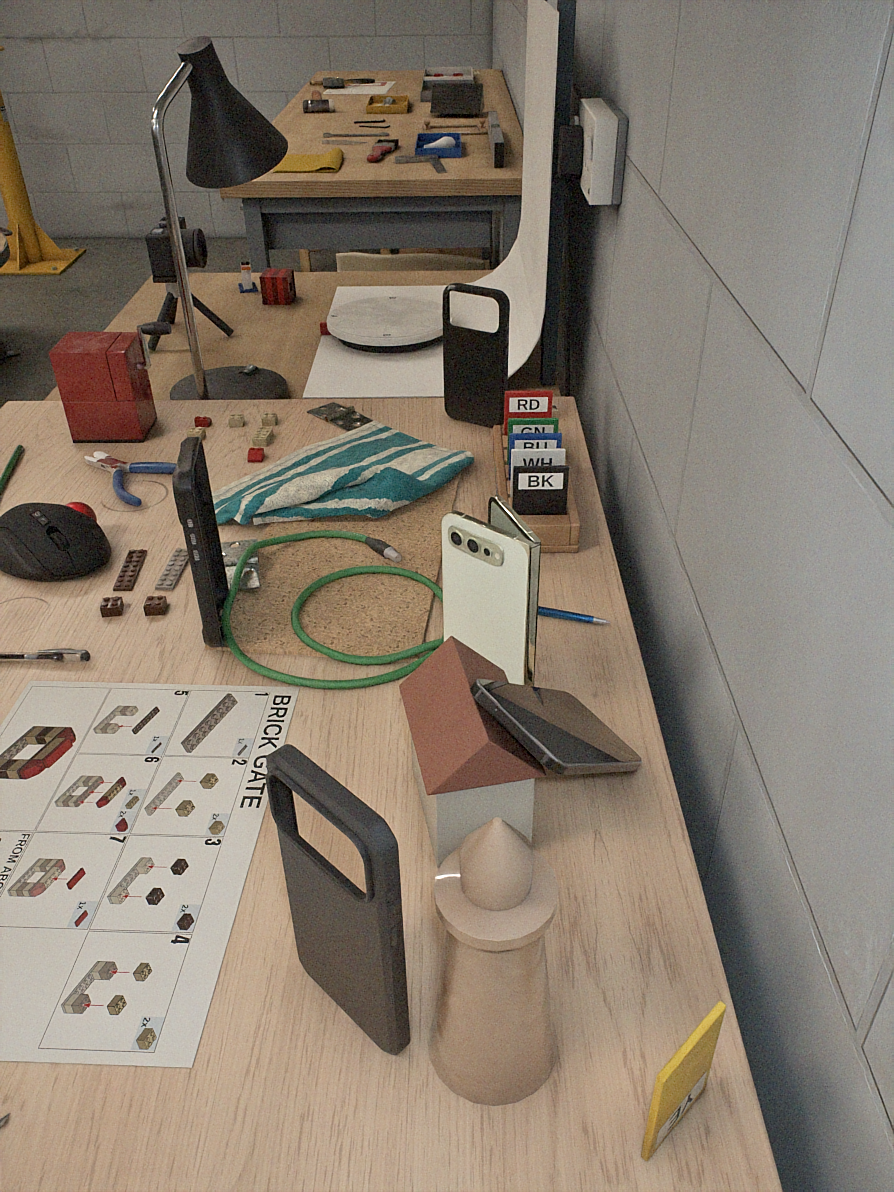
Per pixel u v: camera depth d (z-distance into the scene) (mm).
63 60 4617
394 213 2217
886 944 422
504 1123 465
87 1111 473
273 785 446
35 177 4914
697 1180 444
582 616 793
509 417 1014
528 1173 447
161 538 915
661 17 862
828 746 484
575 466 1027
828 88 480
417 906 567
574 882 580
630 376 1021
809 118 505
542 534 874
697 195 736
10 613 817
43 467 1039
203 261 1453
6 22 4531
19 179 4475
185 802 637
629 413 1029
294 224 2231
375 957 445
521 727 533
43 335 3875
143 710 712
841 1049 473
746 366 614
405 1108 471
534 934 412
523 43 2554
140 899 574
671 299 826
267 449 1070
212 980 529
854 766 453
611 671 744
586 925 555
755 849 605
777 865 563
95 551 859
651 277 909
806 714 514
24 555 850
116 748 680
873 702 431
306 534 900
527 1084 472
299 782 424
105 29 4543
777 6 555
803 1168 529
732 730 652
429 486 958
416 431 1104
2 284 4433
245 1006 517
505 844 404
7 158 4404
